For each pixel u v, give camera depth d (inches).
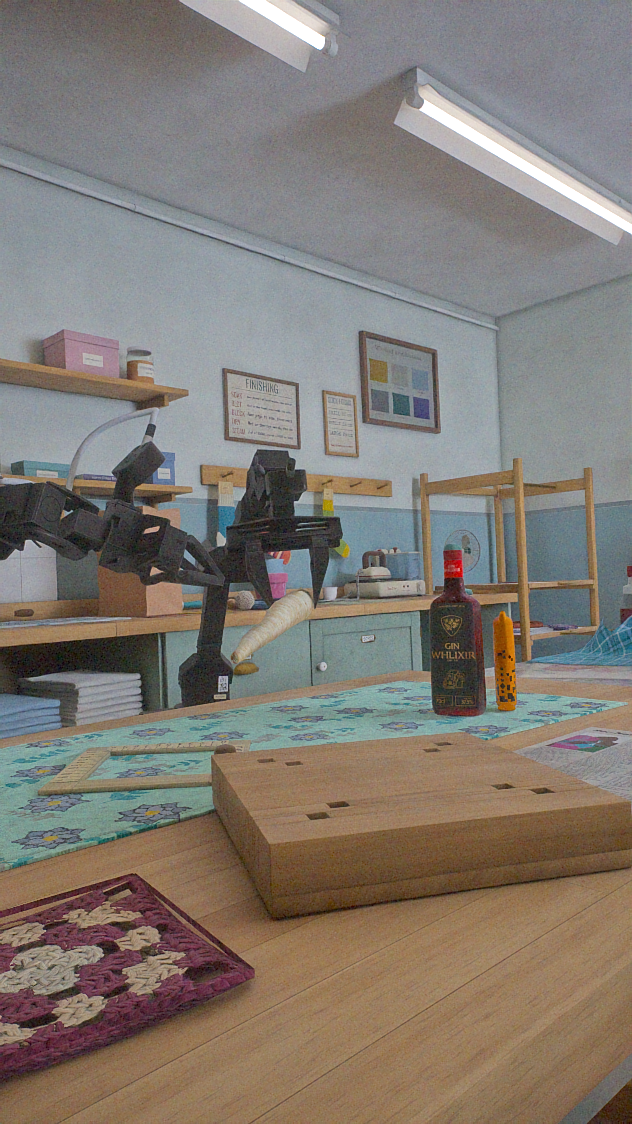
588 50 92.87
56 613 108.06
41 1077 10.11
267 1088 9.67
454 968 12.34
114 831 19.61
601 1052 11.66
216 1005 11.56
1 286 105.90
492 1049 10.27
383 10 84.78
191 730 32.67
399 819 15.35
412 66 93.92
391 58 92.34
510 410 183.05
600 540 167.80
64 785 23.64
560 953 12.71
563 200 123.25
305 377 143.16
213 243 130.22
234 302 132.68
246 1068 10.07
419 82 94.12
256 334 135.67
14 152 108.04
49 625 86.07
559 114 105.08
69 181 113.29
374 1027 10.84
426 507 159.71
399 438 160.44
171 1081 9.89
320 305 146.52
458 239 141.57
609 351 165.82
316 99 99.30
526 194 117.92
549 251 148.83
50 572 108.30
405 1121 9.01
